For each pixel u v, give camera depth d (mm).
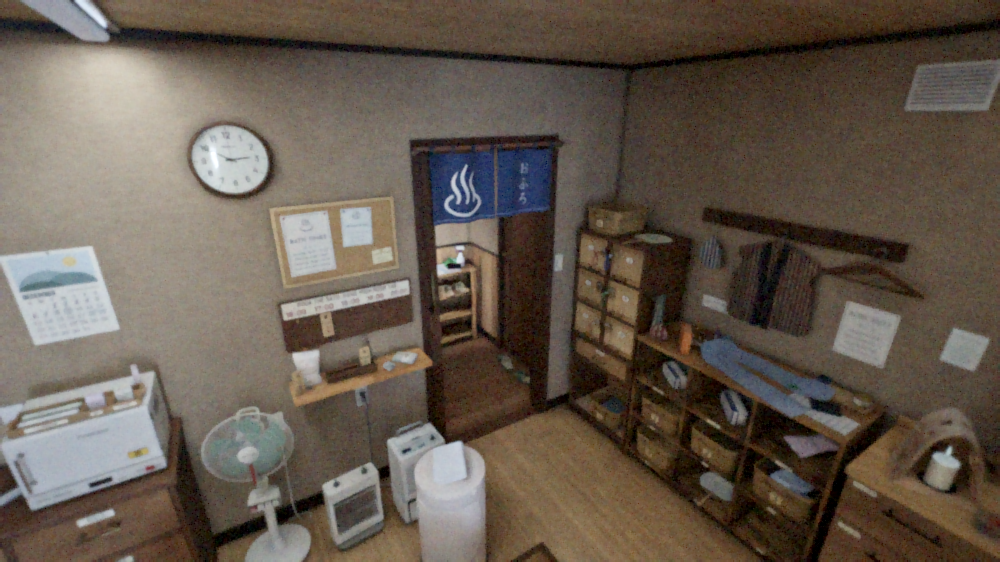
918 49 1715
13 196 1574
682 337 2445
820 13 1410
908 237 1845
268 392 2262
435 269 2715
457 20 1490
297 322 2198
